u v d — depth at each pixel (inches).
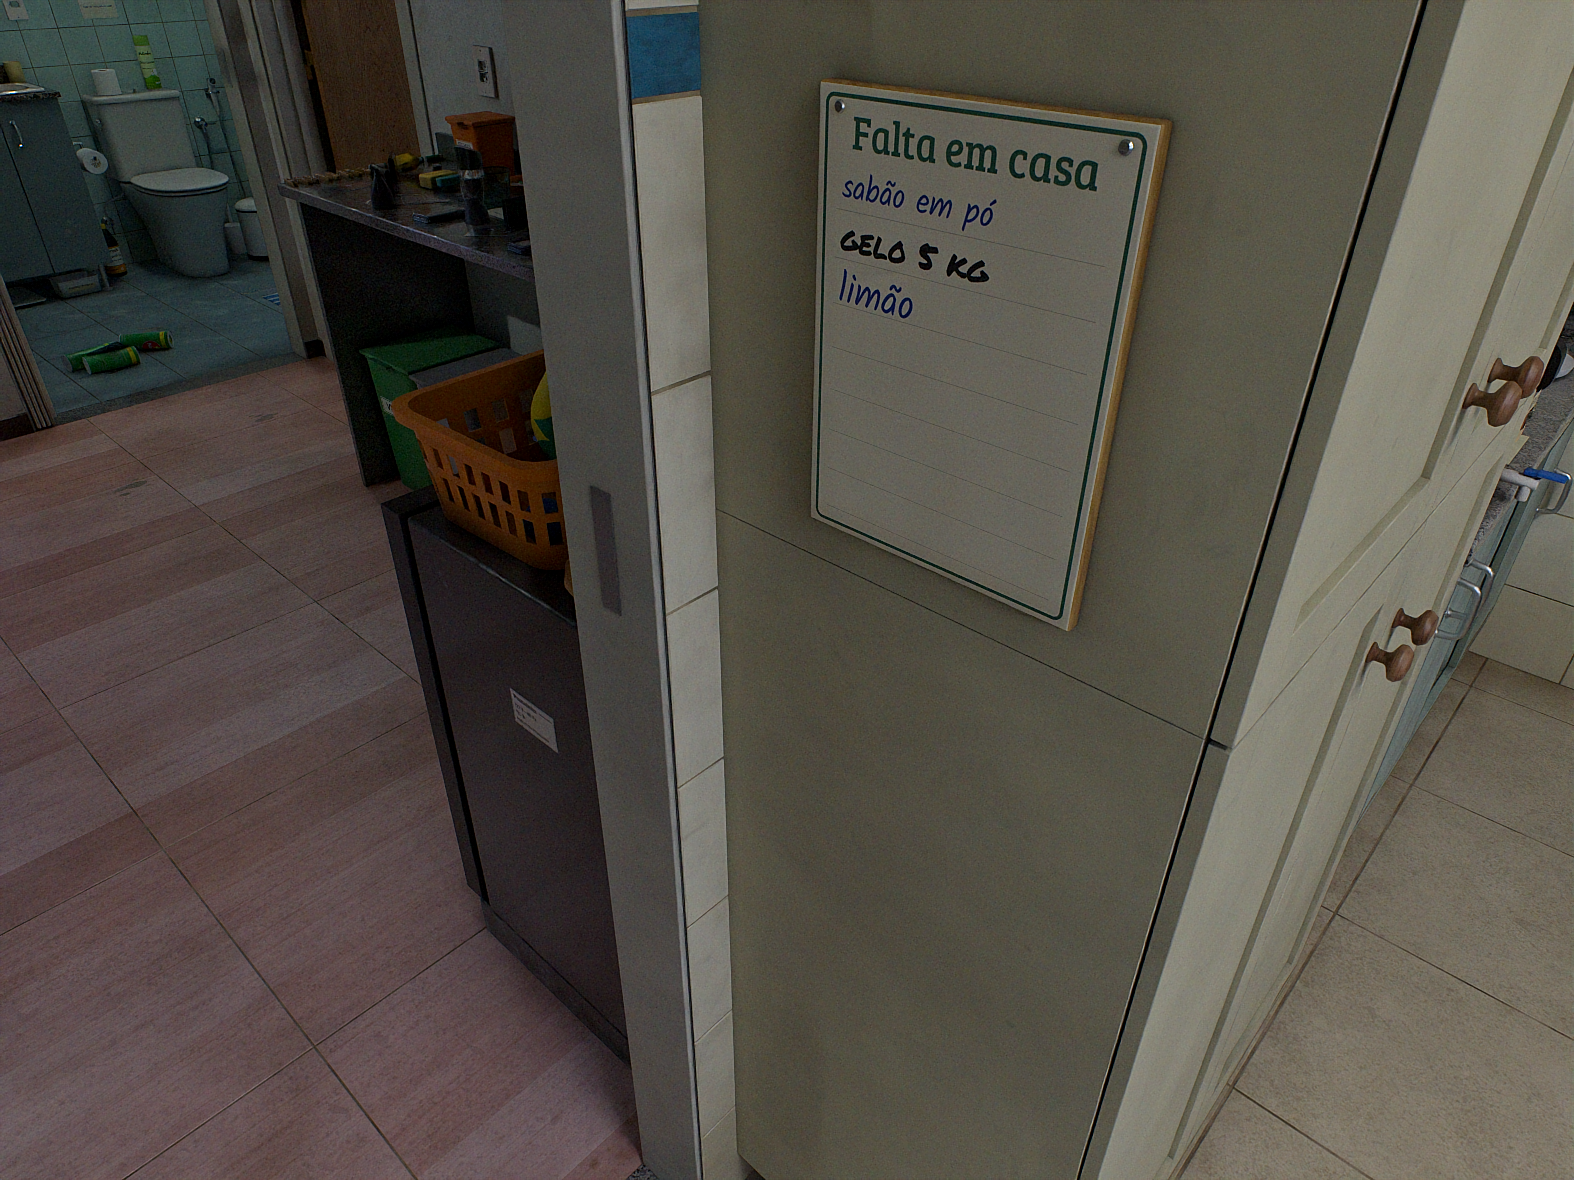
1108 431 23.11
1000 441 25.07
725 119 27.65
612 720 39.88
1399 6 16.90
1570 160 28.94
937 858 33.90
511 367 54.32
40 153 175.58
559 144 28.54
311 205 104.13
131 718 90.49
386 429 126.30
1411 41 17.09
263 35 137.77
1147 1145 44.47
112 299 187.72
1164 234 20.94
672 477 32.57
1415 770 86.17
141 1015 66.19
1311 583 25.77
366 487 127.14
